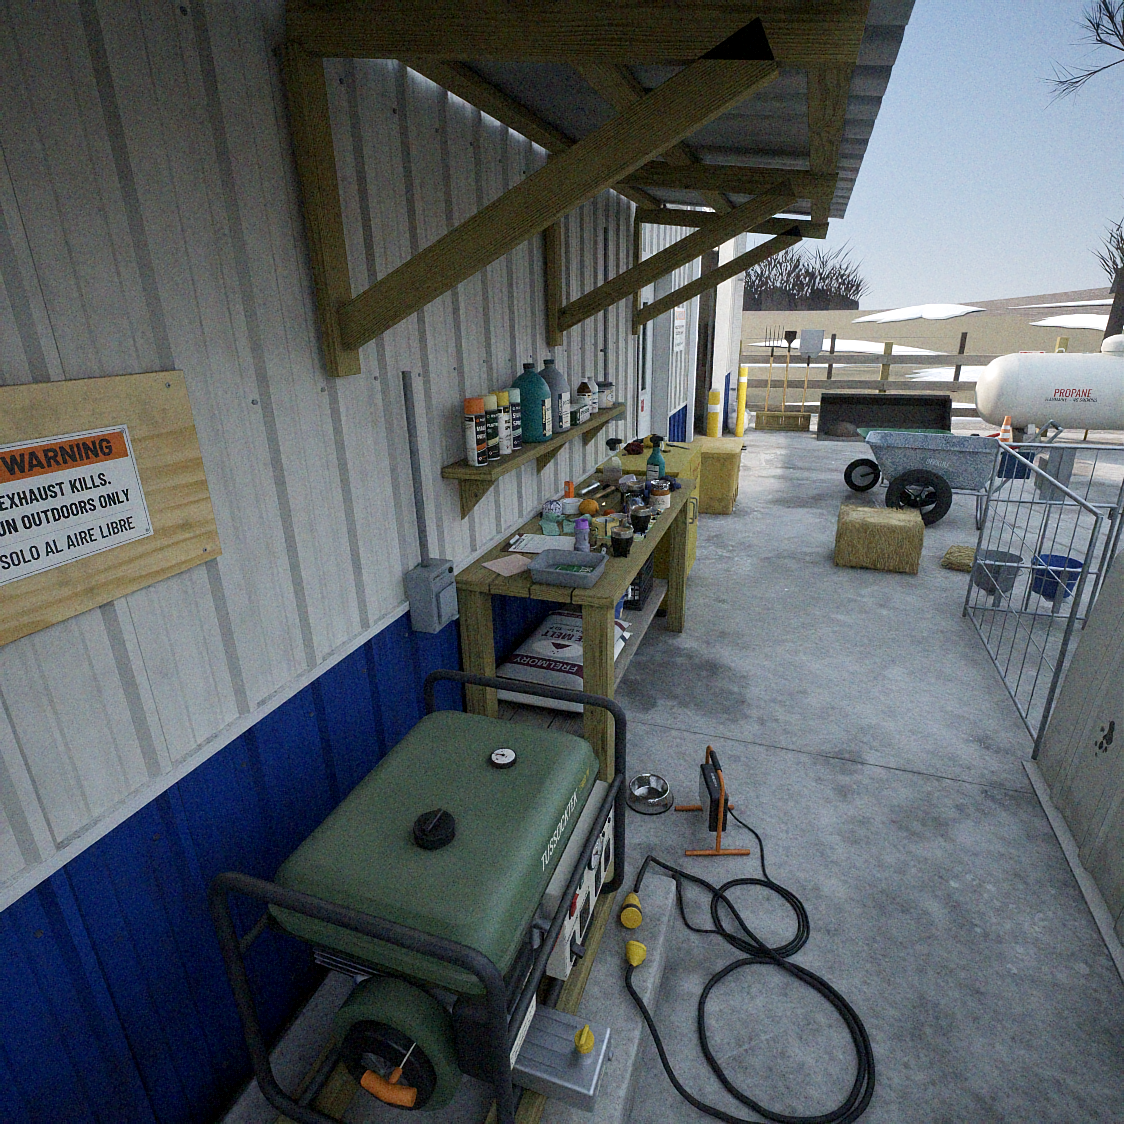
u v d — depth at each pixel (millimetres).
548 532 2768
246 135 1355
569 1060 1325
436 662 2329
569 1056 1332
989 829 2352
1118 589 2281
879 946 1930
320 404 1642
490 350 2454
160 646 1282
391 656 2054
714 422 6755
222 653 1428
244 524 1451
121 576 1155
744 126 2054
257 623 1511
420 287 1487
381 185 1778
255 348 1422
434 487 2190
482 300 2388
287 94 1442
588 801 1589
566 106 2116
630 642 3123
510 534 2779
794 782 2609
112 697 1200
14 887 1051
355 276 1716
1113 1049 1649
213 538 1331
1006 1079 1591
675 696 3213
